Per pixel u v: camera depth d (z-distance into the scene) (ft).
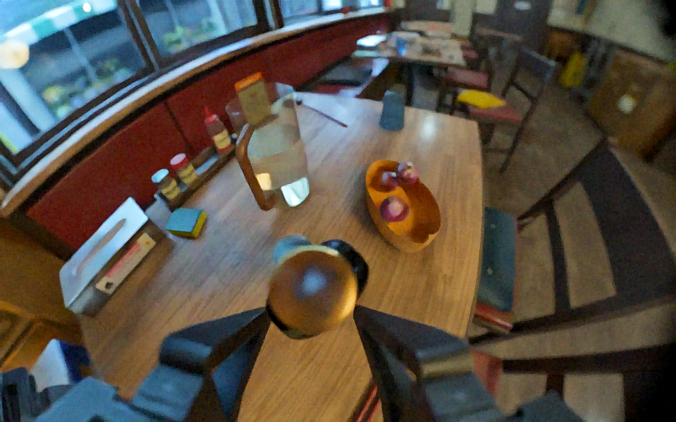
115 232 1.209
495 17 7.363
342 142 1.694
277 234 1.210
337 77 4.895
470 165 1.238
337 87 4.810
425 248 0.948
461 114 5.508
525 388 1.280
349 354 0.712
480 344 1.455
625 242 0.451
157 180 1.405
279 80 4.139
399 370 0.235
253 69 3.491
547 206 1.239
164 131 2.604
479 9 7.600
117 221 1.258
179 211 1.402
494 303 1.153
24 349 0.804
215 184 1.651
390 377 0.227
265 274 1.051
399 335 0.210
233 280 1.057
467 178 1.170
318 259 0.234
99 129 1.652
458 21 8.497
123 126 2.159
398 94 7.061
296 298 0.218
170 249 1.279
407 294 0.823
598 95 3.446
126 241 1.111
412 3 9.703
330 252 0.236
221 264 1.138
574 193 2.682
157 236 1.299
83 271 0.991
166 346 0.184
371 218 1.150
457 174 1.213
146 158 2.507
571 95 5.081
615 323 1.089
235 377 0.248
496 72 3.364
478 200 1.040
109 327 0.927
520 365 0.777
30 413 0.236
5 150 1.272
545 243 2.369
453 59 2.990
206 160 1.901
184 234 1.310
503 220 1.566
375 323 0.275
